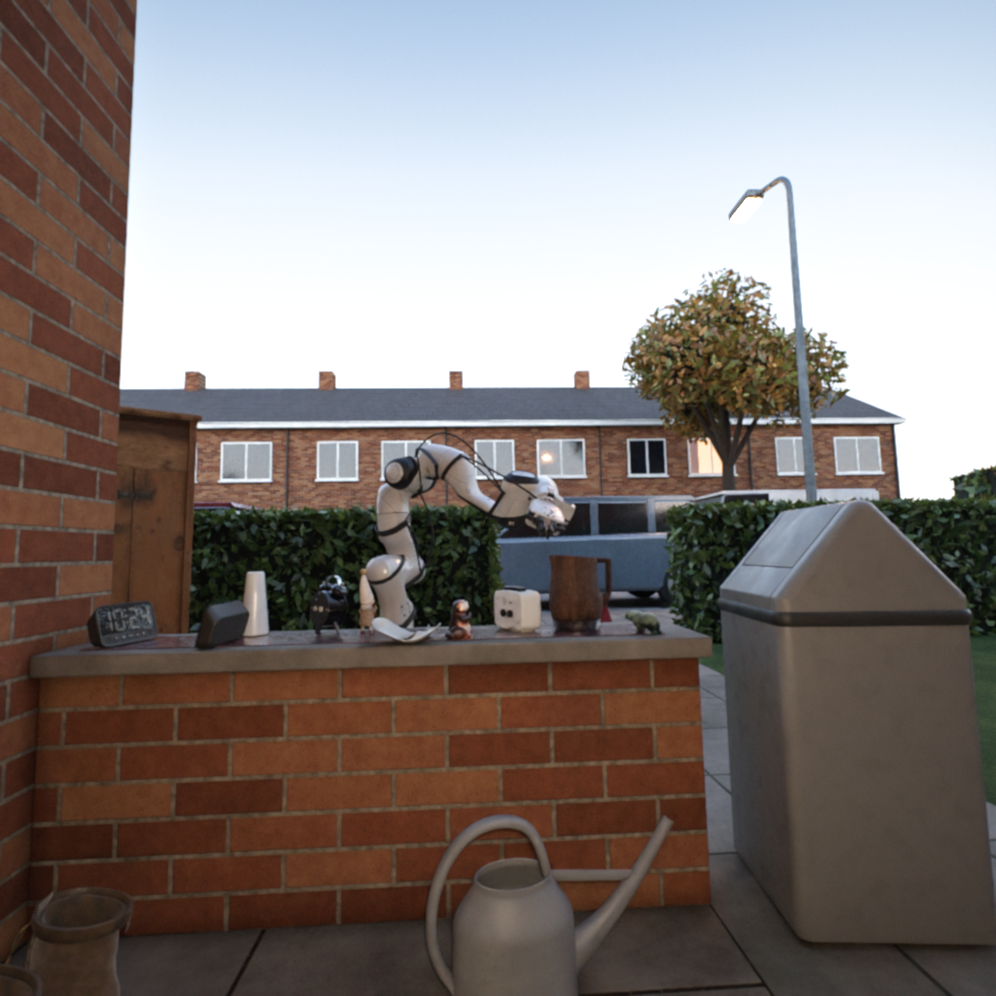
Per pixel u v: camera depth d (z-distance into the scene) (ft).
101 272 4.392
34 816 3.608
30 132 3.690
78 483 4.096
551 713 3.841
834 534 3.573
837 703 3.458
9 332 3.496
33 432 3.678
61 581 3.911
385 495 6.005
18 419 3.556
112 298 4.524
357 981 3.166
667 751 3.858
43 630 3.739
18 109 3.593
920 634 3.468
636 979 3.140
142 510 6.649
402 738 3.774
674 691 3.899
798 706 3.468
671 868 3.786
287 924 3.627
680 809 3.826
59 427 3.914
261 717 3.738
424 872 3.701
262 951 3.422
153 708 3.708
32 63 3.717
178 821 3.651
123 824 3.631
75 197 4.110
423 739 3.780
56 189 3.919
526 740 3.815
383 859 3.695
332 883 3.664
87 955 2.739
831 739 3.440
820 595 3.522
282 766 3.716
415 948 3.422
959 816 3.360
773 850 3.696
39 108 3.772
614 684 3.882
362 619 4.232
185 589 6.890
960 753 3.392
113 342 4.529
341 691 3.781
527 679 3.854
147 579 6.693
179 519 6.882
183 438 6.892
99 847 3.611
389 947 3.435
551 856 3.753
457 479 5.691
